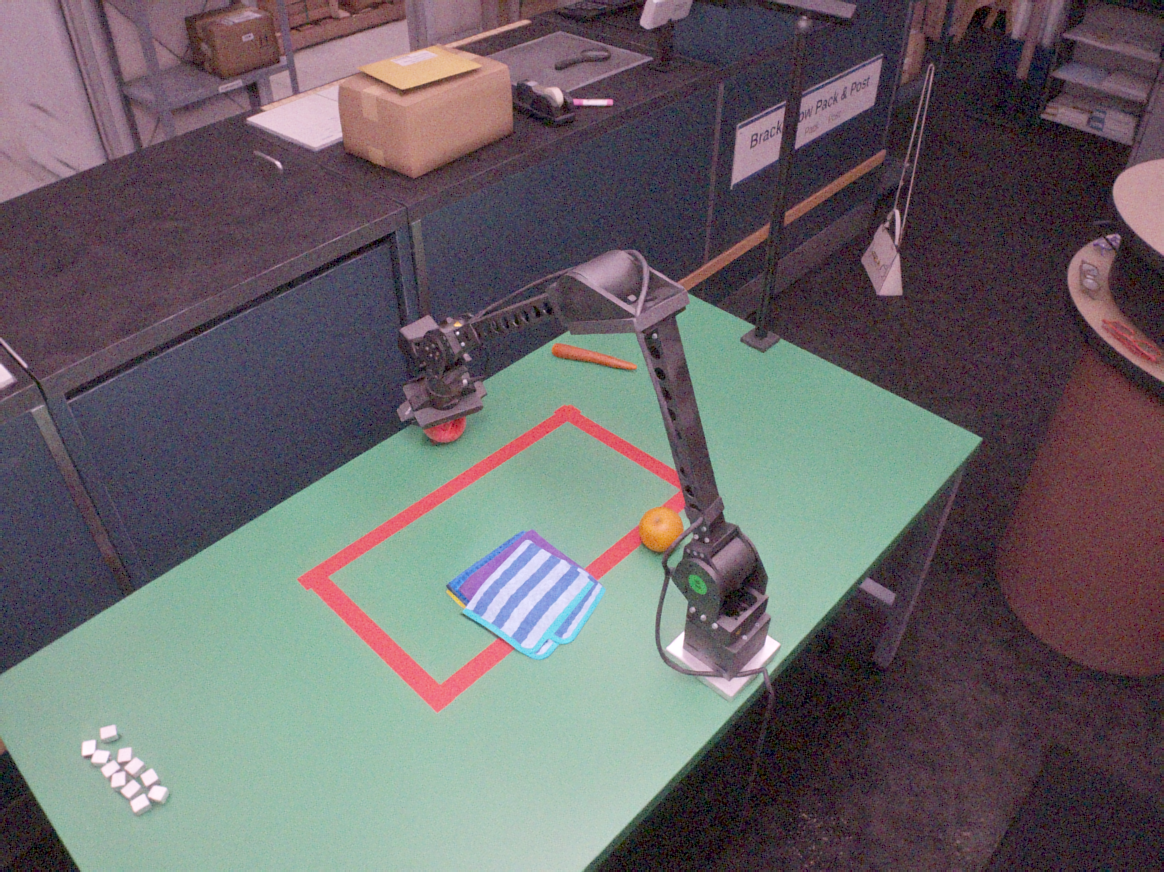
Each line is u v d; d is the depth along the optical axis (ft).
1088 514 6.287
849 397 5.705
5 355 4.620
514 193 6.589
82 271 5.261
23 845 5.594
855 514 4.936
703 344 6.115
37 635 5.063
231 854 3.471
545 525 4.857
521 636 4.259
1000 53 15.299
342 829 3.569
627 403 5.636
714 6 7.646
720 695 4.065
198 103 12.290
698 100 7.837
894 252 10.603
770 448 5.336
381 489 5.046
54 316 4.898
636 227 7.973
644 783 3.748
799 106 5.082
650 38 8.500
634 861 5.747
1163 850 5.703
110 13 10.934
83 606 5.237
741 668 4.102
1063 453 6.460
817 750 6.357
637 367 5.914
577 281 3.476
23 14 11.257
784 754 6.334
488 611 4.337
